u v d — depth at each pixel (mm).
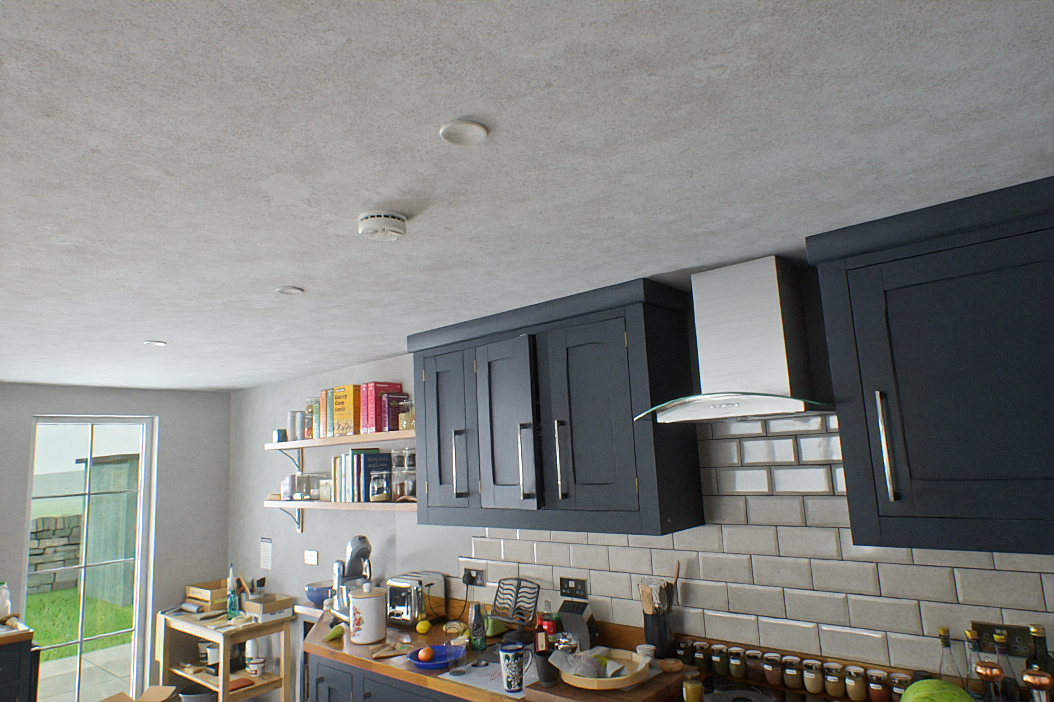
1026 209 1571
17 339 2758
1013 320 1593
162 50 919
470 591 3168
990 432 1605
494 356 2720
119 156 1219
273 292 2224
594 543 2720
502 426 2665
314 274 2038
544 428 2530
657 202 1586
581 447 2403
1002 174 1522
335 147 1227
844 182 1521
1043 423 1539
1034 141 1355
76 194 1373
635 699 1966
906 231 1738
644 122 1193
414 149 1251
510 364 2653
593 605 2696
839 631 2077
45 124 1096
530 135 1219
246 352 3348
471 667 2485
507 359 2669
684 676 2030
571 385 2455
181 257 1811
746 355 2111
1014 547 1549
